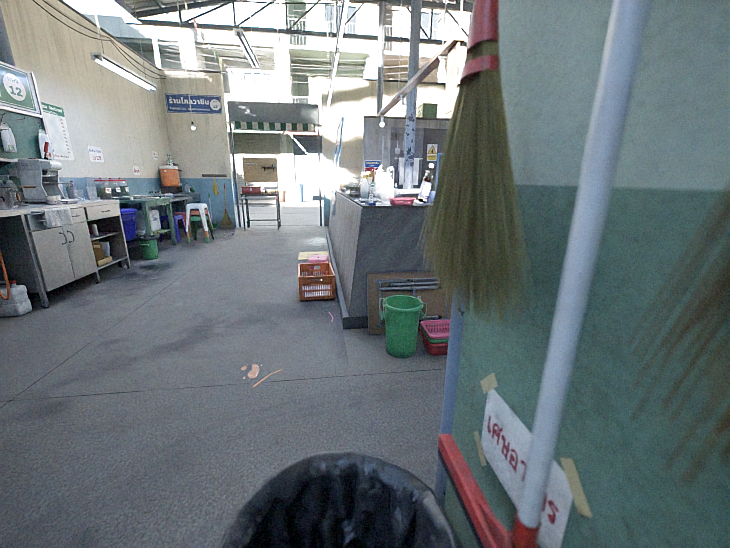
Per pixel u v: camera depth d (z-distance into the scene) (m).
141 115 5.777
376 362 2.008
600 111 0.236
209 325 2.493
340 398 1.675
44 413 1.551
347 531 0.716
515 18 0.491
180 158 6.956
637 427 0.320
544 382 0.304
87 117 4.398
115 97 5.033
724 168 0.246
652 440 0.305
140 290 3.252
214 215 7.369
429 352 2.100
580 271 0.264
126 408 1.589
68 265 3.019
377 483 0.676
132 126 5.480
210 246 5.376
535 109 0.453
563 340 0.282
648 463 0.310
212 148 6.988
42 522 1.062
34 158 3.107
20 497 1.144
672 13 0.278
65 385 1.761
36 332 2.357
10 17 3.314
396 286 2.368
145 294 3.142
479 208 0.425
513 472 0.529
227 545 0.528
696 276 0.266
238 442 1.391
